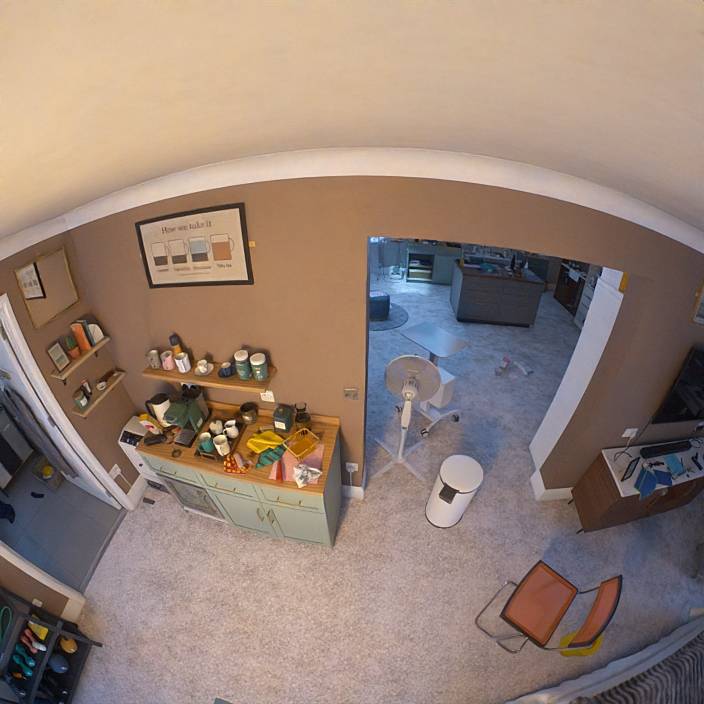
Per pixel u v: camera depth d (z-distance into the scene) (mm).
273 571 1767
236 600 1543
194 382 1586
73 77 88
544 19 70
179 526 1997
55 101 103
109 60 92
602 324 1599
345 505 2265
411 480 2446
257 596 1589
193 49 124
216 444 1622
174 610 1386
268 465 1577
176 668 1006
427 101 314
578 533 1722
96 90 125
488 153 791
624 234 942
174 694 827
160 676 915
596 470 1679
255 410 1891
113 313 1671
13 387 1323
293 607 1539
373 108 377
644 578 1143
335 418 1811
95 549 1625
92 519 1861
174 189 1170
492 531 1943
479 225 1107
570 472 1866
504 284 4367
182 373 1639
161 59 123
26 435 2254
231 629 1349
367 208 1151
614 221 928
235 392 1856
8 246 895
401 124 499
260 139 626
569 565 1527
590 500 1656
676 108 77
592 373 1703
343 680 1094
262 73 204
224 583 1643
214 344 1667
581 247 1043
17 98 64
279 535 1898
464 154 882
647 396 1374
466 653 1169
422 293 5998
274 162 1055
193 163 878
